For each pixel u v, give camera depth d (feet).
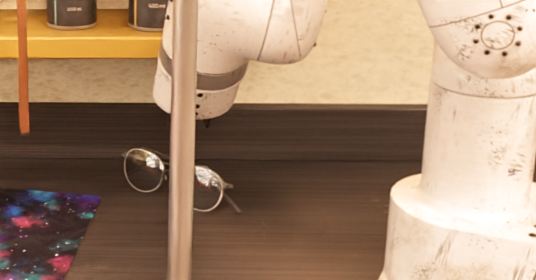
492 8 2.194
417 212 2.690
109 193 3.484
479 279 2.592
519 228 2.587
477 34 2.227
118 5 3.686
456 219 2.637
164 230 3.202
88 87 3.780
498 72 2.265
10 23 3.503
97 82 3.772
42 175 3.649
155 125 3.730
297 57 2.809
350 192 3.446
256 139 3.714
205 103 3.043
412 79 3.673
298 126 3.687
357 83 3.693
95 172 3.664
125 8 3.687
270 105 3.702
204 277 2.907
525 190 2.631
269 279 2.887
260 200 3.401
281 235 3.150
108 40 3.303
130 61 3.740
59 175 3.645
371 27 3.634
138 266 2.979
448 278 2.632
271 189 3.485
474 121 2.572
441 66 2.628
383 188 3.471
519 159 2.588
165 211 3.335
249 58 2.850
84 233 3.180
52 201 3.416
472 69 2.295
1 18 3.574
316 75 3.698
